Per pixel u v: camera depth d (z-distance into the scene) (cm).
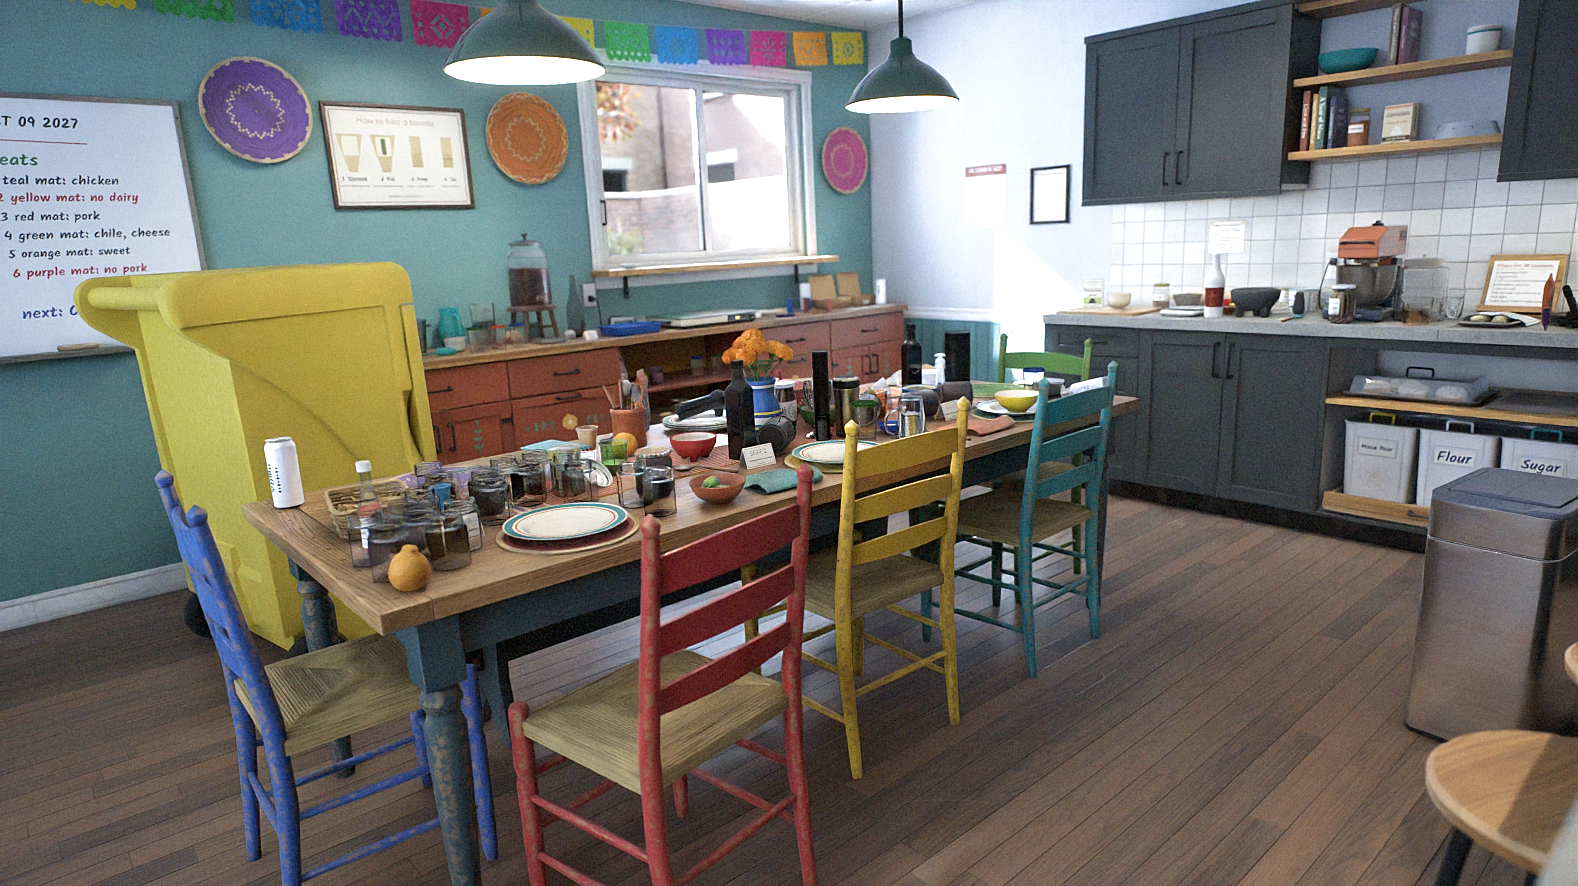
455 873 177.9
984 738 248.9
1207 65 420.1
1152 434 439.1
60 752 262.1
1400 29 373.8
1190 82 426.3
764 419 263.4
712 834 213.6
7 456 347.0
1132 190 456.2
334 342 281.9
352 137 409.8
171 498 191.1
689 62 500.6
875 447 216.7
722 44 531.9
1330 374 382.0
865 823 215.2
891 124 603.6
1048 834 208.5
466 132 441.3
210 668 312.1
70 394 356.9
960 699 270.1
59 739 269.4
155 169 363.6
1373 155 403.2
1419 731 241.4
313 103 398.0
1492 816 106.7
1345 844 201.0
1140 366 436.6
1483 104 374.4
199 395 285.9
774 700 183.7
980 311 575.5
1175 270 480.0
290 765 177.5
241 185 384.6
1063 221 522.2
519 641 262.8
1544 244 367.3
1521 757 118.0
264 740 174.4
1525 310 364.1
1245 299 404.5
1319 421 382.3
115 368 365.1
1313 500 389.7
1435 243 394.1
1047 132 521.3
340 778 243.0
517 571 171.8
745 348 255.4
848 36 572.5
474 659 252.7
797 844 208.8
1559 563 213.5
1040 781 228.5
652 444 275.0
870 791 227.4
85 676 310.1
